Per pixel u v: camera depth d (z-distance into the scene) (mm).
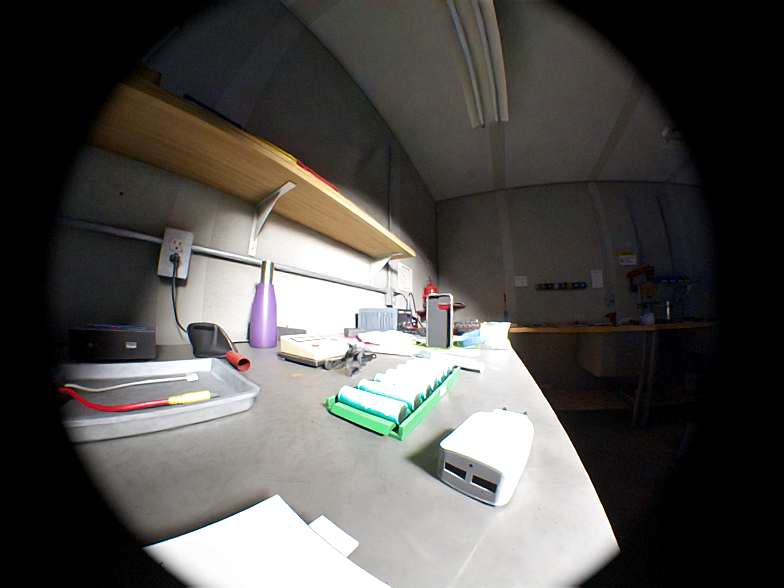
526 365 1898
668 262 1037
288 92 588
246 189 464
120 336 162
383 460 103
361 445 118
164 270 313
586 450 855
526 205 1983
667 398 754
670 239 1004
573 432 1106
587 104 754
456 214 2435
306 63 630
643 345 899
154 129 188
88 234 170
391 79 973
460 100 1090
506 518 53
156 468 52
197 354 274
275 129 575
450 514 61
